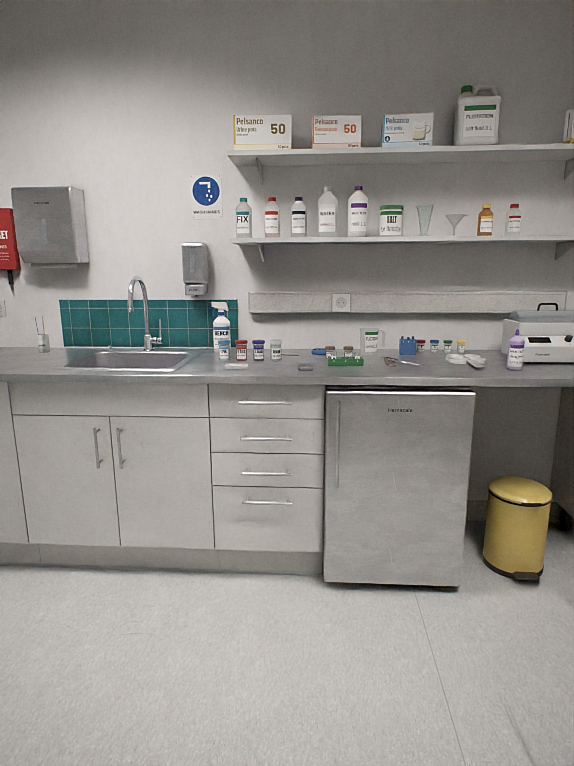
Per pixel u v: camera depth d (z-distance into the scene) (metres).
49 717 1.479
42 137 2.340
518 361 1.937
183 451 1.992
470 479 2.581
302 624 1.858
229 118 2.270
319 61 2.195
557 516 2.592
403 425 1.868
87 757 1.357
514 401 2.475
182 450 1.991
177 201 2.366
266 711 1.495
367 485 1.931
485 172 2.251
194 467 2.004
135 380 1.896
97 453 1.972
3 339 2.574
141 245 2.422
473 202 2.283
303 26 2.168
